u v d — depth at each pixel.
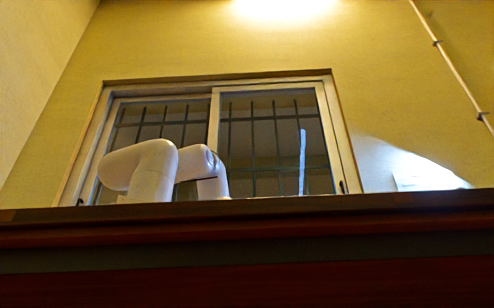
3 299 0.664
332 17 2.359
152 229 0.547
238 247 0.545
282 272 0.618
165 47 2.225
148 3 2.605
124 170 0.831
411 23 2.267
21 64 1.746
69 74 2.092
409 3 2.428
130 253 0.547
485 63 1.973
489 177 1.488
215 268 0.607
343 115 1.776
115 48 2.245
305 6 2.468
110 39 2.315
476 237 0.537
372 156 1.589
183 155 1.018
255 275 0.623
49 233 0.551
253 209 0.546
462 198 0.541
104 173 0.843
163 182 0.773
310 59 2.073
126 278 0.623
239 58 2.113
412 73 1.947
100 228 0.552
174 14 2.484
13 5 1.709
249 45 2.195
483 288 0.661
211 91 2.042
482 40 2.113
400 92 1.853
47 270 0.536
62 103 1.926
